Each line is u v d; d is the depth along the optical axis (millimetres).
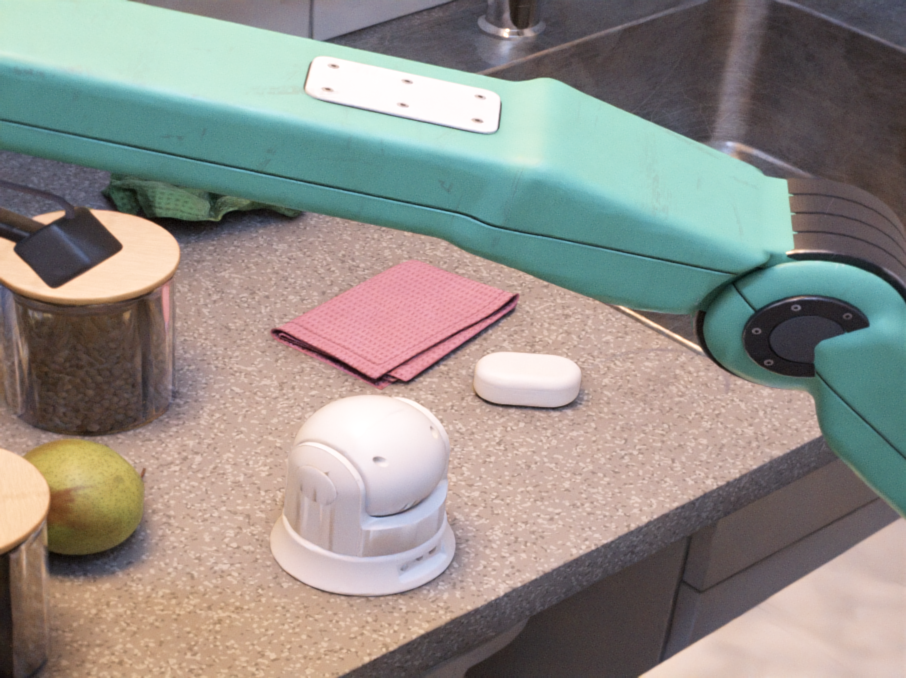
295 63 781
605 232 772
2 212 814
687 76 1972
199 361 1441
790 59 1958
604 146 788
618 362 1466
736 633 1322
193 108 750
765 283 788
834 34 1913
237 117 751
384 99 772
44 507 1126
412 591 1265
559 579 1301
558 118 786
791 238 792
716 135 2031
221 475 1344
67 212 803
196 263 1538
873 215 817
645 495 1350
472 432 1393
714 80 1993
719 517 1389
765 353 805
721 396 1440
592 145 784
